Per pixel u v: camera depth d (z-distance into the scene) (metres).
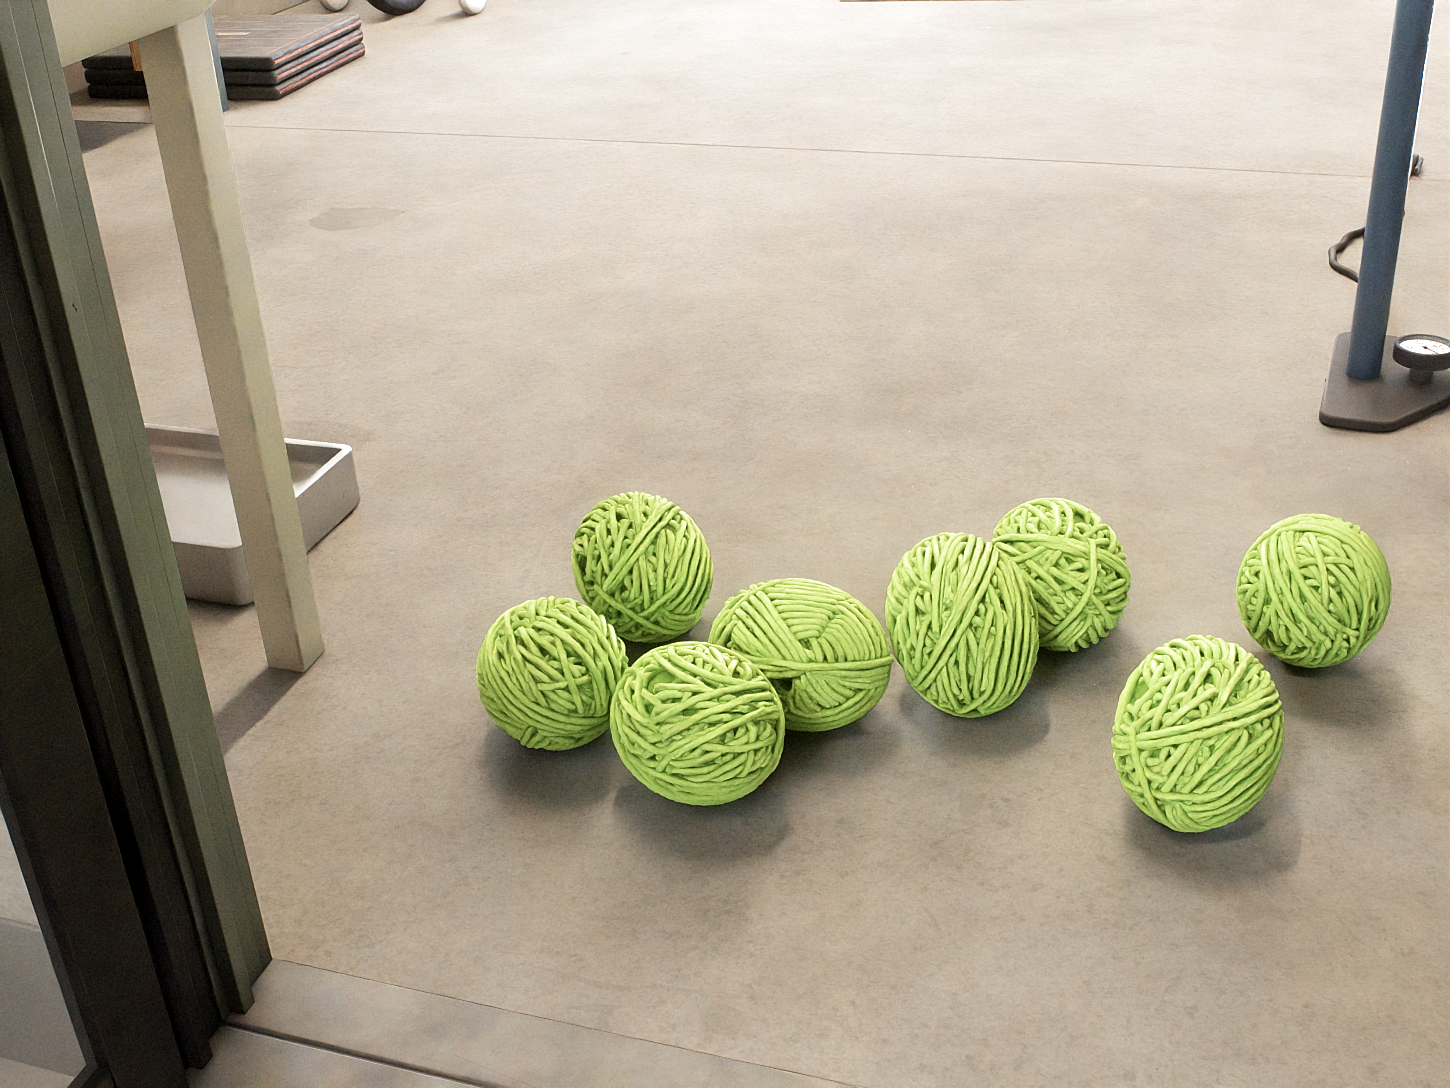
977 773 1.200
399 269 2.226
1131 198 2.341
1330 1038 0.960
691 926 1.073
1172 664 1.113
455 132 2.834
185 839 0.954
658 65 3.195
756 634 1.204
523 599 1.448
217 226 1.178
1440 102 2.715
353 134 2.859
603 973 1.039
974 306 2.004
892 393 1.792
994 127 2.696
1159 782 1.083
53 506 0.802
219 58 3.015
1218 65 2.994
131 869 0.908
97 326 0.834
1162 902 1.070
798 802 1.181
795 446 1.689
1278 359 1.823
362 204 2.495
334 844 1.164
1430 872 1.081
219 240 1.182
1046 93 2.872
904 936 1.055
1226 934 1.041
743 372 1.862
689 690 1.122
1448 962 1.008
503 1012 1.009
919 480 1.609
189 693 0.944
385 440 1.751
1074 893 1.082
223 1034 1.003
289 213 2.475
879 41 3.286
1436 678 1.274
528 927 1.080
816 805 1.177
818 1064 0.965
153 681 0.899
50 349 0.803
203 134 1.150
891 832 1.146
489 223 2.382
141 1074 0.900
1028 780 1.189
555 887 1.113
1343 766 1.184
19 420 0.773
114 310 0.845
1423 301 1.952
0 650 0.760
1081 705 1.267
